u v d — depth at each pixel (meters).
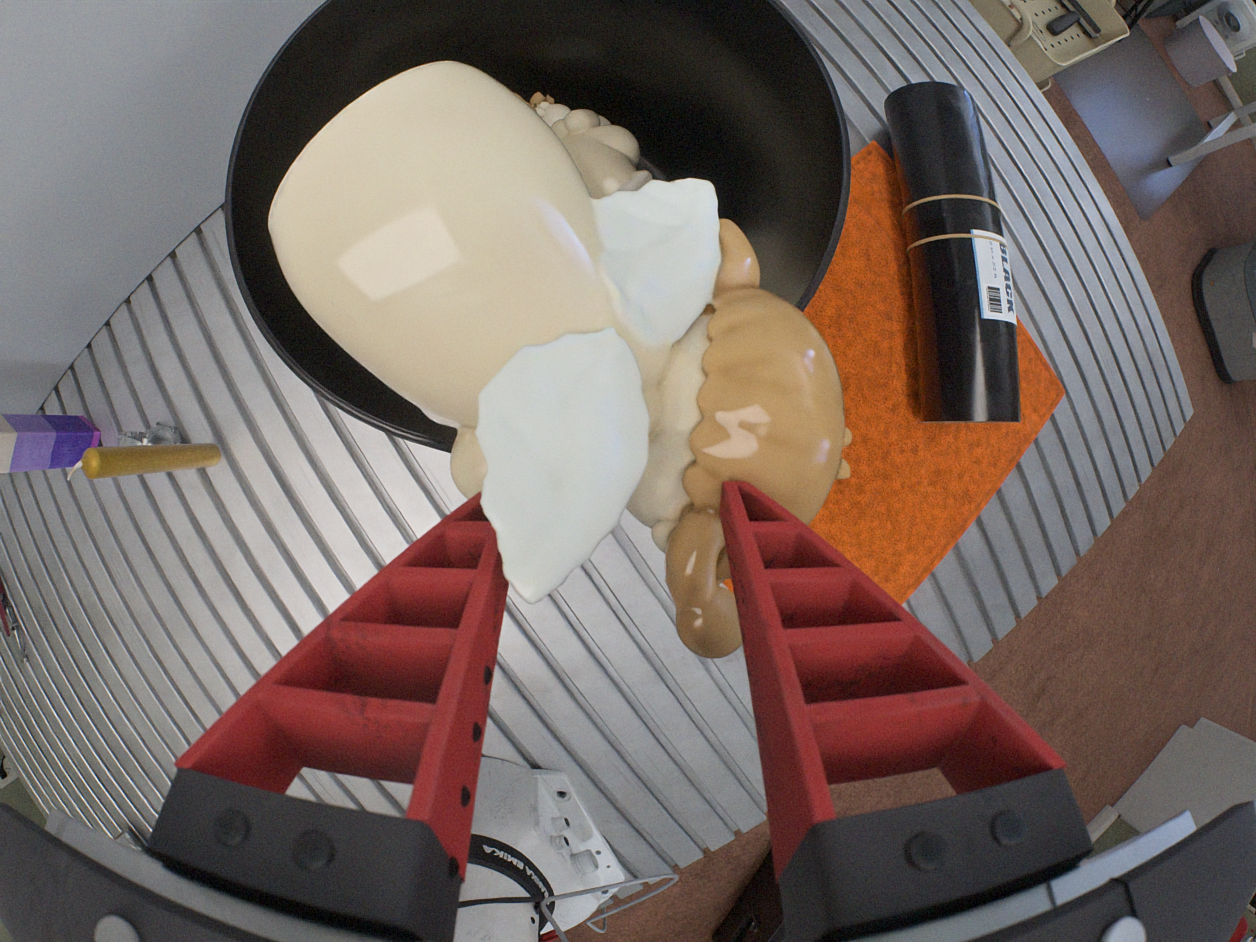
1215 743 1.299
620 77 0.407
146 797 0.494
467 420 0.113
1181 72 1.363
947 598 0.533
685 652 0.517
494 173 0.097
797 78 0.290
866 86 0.496
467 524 0.101
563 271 0.105
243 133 0.250
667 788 0.524
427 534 0.098
